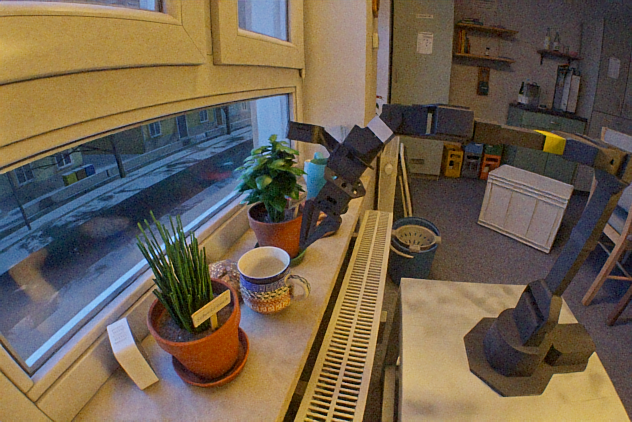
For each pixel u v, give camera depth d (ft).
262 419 0.927
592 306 3.664
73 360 0.827
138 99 1.083
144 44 0.971
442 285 2.266
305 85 3.137
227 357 1.040
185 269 0.861
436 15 7.024
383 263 2.328
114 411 0.846
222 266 1.614
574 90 7.154
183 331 0.981
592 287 3.600
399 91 8.388
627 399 2.054
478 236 6.030
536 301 1.335
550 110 7.833
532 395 1.252
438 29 7.202
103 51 0.790
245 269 1.460
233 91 1.833
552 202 4.918
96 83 0.853
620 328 3.091
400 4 7.153
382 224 2.967
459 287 2.228
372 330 1.685
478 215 6.993
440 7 6.878
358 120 3.167
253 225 1.703
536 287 1.372
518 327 1.447
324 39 2.843
